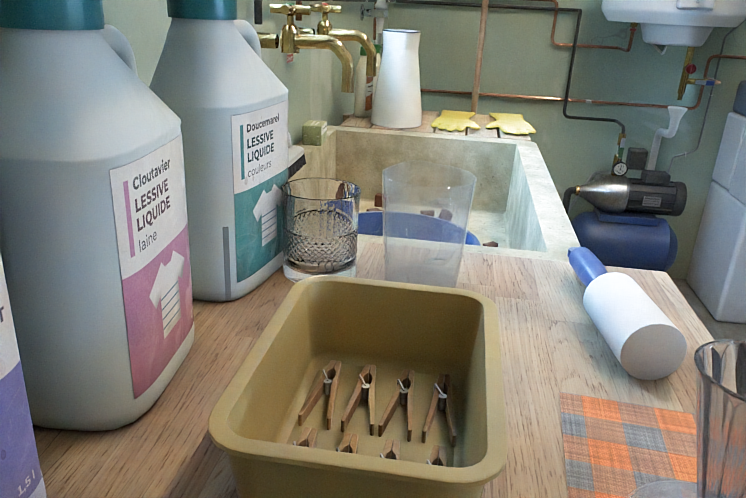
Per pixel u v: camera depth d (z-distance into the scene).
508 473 0.399
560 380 0.502
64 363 0.394
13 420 0.317
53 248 0.365
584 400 0.475
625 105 2.761
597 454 0.418
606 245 2.678
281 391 0.420
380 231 1.239
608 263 2.707
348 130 1.609
